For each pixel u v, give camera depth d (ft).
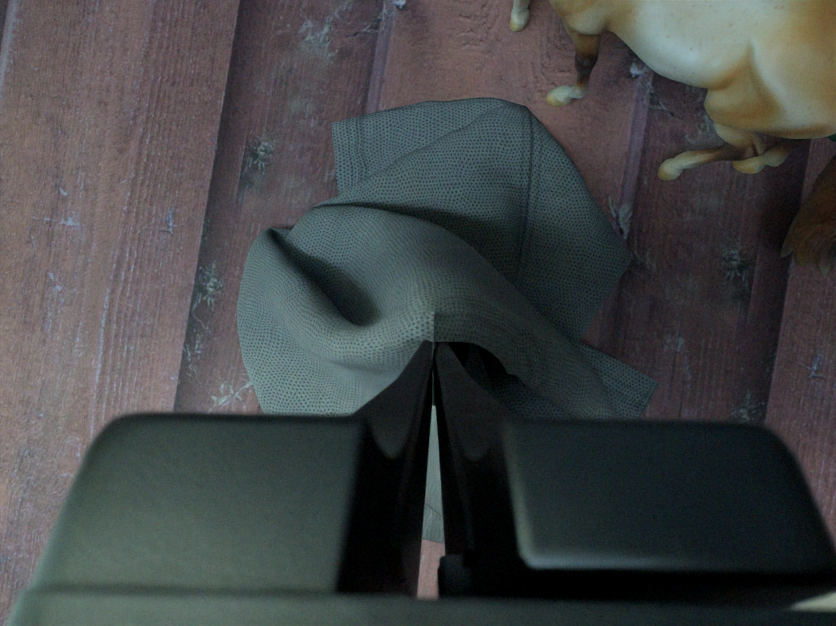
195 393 1.025
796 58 0.548
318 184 1.009
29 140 1.067
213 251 1.026
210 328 1.024
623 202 0.956
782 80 0.563
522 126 0.927
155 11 1.046
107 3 1.056
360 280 0.826
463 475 0.232
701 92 0.946
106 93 1.053
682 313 0.943
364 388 0.796
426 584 0.977
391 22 1.001
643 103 0.955
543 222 0.919
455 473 0.242
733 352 0.934
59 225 1.057
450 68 0.989
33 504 1.052
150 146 1.042
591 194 0.914
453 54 0.989
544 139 0.923
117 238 1.045
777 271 0.929
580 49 0.785
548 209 0.922
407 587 0.262
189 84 1.037
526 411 0.851
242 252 1.021
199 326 1.026
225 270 1.023
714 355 0.937
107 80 1.053
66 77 1.061
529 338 0.635
